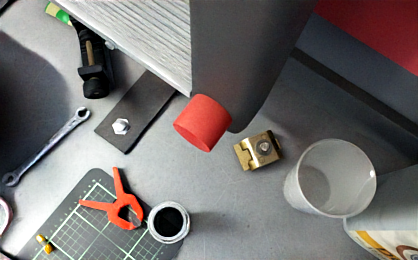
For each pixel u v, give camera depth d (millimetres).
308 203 518
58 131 529
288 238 504
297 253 499
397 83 430
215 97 292
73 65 565
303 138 544
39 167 521
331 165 534
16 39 574
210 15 191
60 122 539
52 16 586
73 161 524
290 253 499
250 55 200
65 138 533
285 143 541
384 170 534
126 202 494
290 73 527
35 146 529
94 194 509
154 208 425
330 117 554
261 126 547
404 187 401
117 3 293
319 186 525
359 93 479
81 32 512
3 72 558
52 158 525
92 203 494
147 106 542
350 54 439
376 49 405
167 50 308
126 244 492
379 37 388
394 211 386
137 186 517
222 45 210
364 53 422
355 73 463
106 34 358
